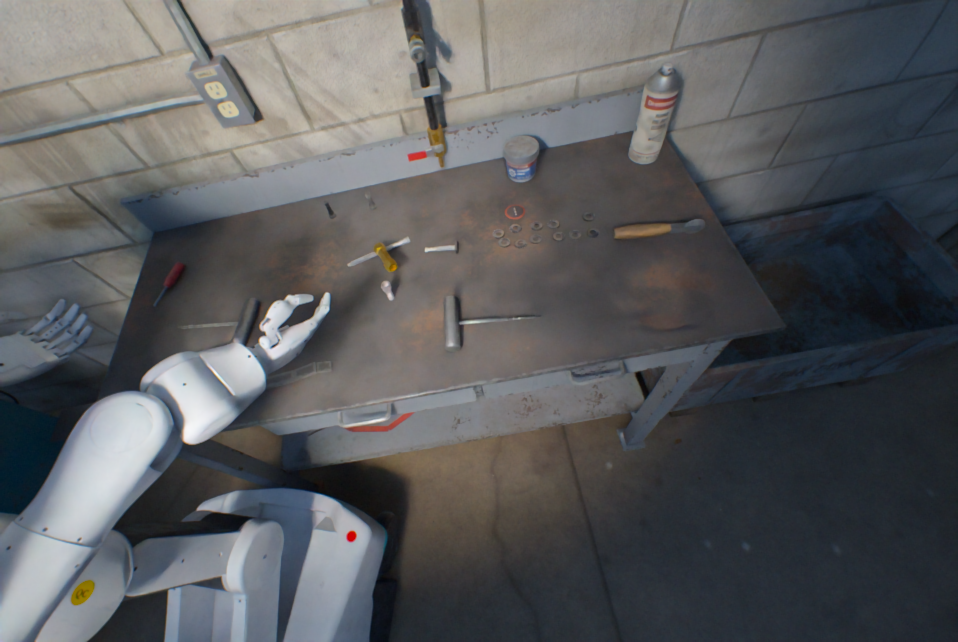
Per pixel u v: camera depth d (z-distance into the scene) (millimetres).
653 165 933
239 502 1220
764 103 1042
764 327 707
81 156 924
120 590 610
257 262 957
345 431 1428
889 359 1260
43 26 721
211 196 997
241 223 1034
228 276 948
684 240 820
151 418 451
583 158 976
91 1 702
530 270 836
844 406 1445
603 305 773
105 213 1056
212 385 505
